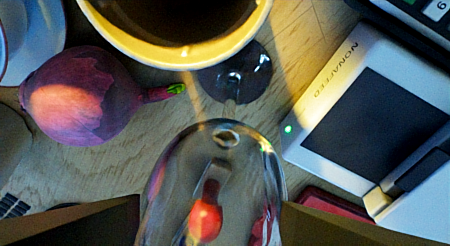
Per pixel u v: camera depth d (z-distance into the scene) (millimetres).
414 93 201
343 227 62
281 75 251
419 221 226
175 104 273
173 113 278
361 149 225
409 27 220
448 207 217
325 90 221
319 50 239
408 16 197
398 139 219
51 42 243
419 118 209
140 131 291
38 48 249
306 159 234
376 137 219
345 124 216
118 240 76
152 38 174
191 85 262
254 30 150
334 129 219
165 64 163
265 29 234
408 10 194
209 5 217
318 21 228
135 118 284
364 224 66
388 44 187
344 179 241
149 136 293
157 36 176
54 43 242
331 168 237
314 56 241
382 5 196
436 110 205
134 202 88
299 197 309
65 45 233
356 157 229
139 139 295
